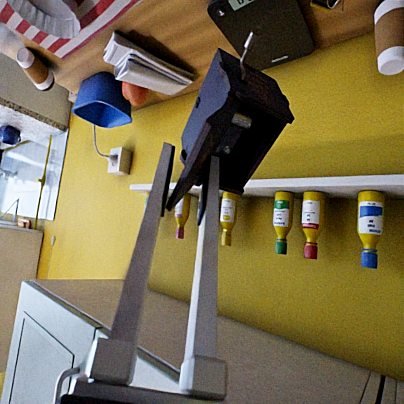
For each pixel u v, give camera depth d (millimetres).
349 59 556
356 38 553
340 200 525
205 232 139
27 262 1391
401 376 425
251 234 641
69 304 554
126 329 110
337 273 508
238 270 648
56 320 539
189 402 109
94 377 98
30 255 1402
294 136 609
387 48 440
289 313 554
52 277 1306
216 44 638
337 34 553
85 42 699
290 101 629
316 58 604
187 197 723
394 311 444
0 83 1235
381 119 500
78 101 869
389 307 449
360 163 512
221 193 665
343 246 509
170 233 822
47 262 1372
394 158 477
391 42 436
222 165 208
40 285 665
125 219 987
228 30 564
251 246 636
